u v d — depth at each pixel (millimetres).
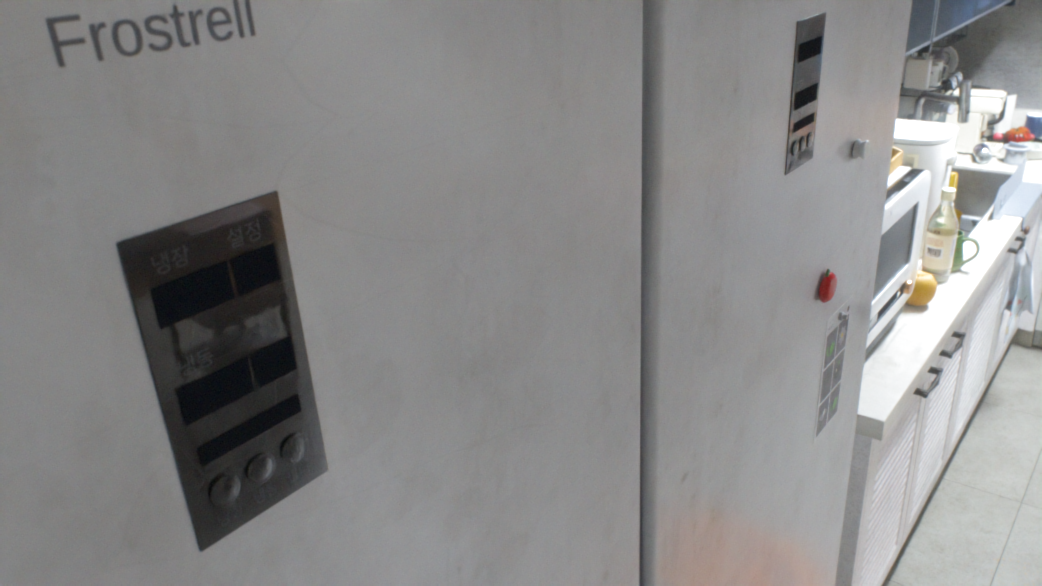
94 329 293
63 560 303
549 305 517
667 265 632
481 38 416
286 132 338
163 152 299
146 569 331
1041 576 2495
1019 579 2489
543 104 468
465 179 430
